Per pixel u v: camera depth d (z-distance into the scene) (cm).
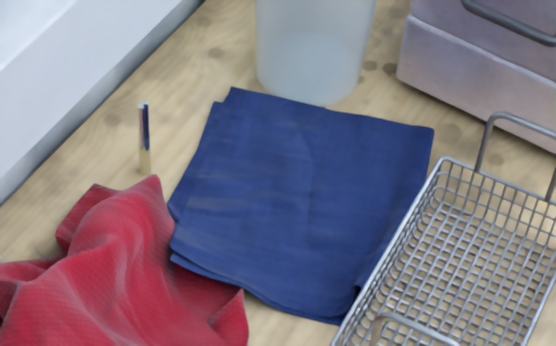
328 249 96.6
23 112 85.7
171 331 90.7
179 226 95.4
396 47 112.7
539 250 98.5
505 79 100.7
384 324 92.7
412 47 104.2
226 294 93.1
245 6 115.1
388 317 78.6
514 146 105.6
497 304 94.8
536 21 94.8
